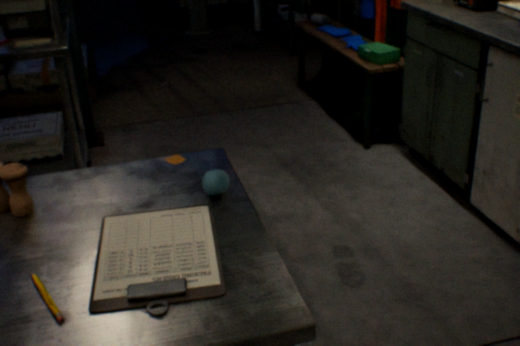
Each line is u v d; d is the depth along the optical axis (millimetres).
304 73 5026
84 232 1232
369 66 3417
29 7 2816
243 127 4027
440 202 3015
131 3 8212
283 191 3198
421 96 3183
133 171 1477
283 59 5428
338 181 3269
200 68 5301
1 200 1311
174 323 968
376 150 3601
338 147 3666
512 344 2111
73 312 1005
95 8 8015
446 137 3001
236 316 976
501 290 2378
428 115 3142
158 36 6439
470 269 2510
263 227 1216
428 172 3313
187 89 4798
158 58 5659
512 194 2565
